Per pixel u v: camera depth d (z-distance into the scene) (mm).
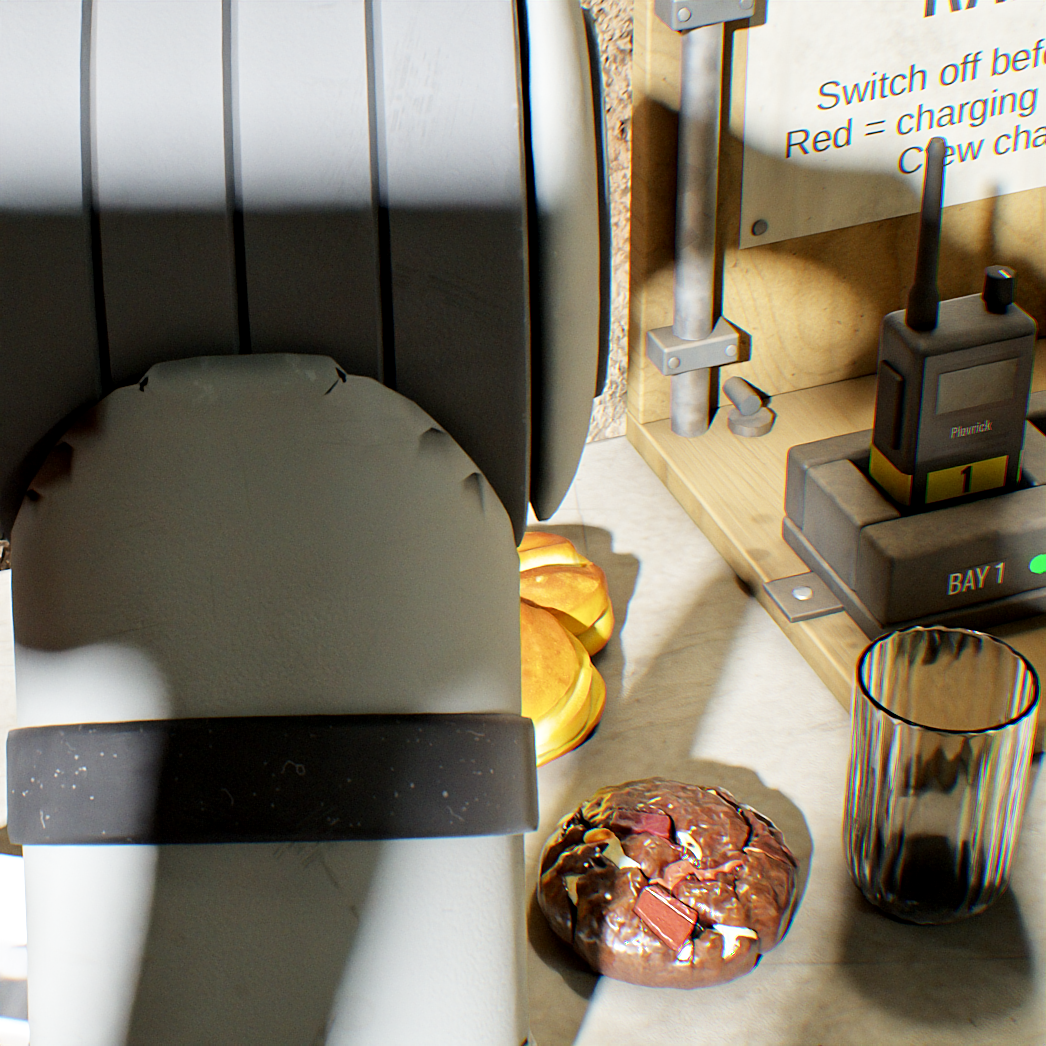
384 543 300
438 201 298
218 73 303
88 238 304
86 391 310
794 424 1189
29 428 314
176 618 300
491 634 309
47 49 307
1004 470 1036
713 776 1003
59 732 306
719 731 1026
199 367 303
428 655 301
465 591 305
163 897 297
